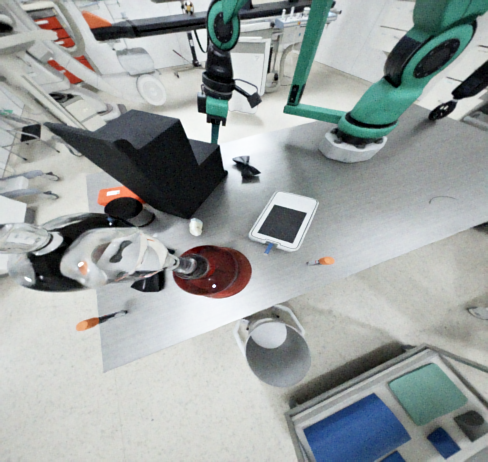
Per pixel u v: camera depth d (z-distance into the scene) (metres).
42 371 0.906
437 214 0.350
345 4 2.341
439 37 0.229
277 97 2.494
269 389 0.835
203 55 3.235
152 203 0.334
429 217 0.347
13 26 1.408
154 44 2.883
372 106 0.327
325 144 0.442
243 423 0.778
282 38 2.082
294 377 0.623
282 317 0.997
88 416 0.810
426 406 0.663
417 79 0.277
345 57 2.655
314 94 2.500
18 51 1.053
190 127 2.147
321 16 0.287
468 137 0.480
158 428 0.780
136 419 0.798
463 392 0.692
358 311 0.998
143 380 0.871
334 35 2.636
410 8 1.682
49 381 0.883
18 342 0.981
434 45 0.236
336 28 2.569
